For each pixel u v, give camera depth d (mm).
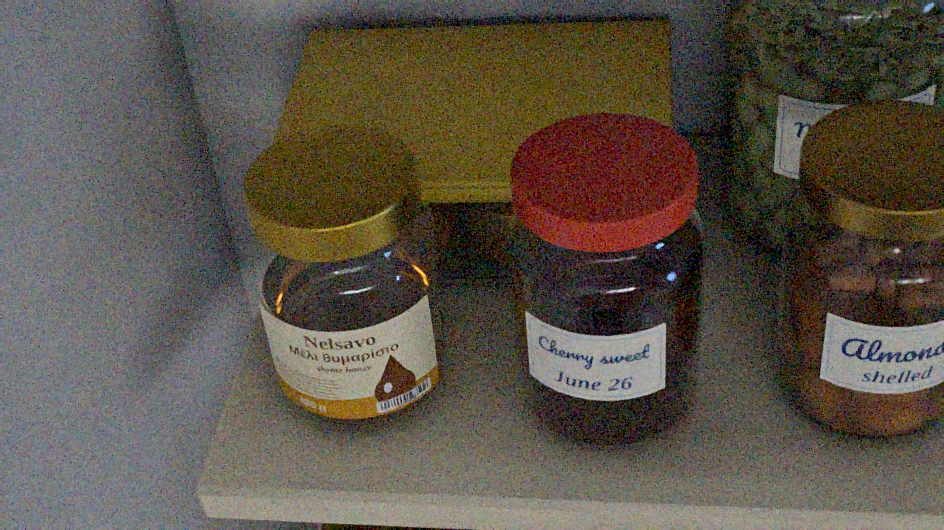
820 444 549
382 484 554
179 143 722
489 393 586
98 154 621
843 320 506
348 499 552
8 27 536
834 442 549
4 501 540
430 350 563
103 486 633
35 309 563
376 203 514
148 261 682
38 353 566
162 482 706
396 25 699
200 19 712
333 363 545
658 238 490
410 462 561
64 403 591
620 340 511
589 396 532
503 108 623
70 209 594
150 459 689
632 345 514
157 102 690
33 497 564
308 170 534
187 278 737
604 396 531
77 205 601
